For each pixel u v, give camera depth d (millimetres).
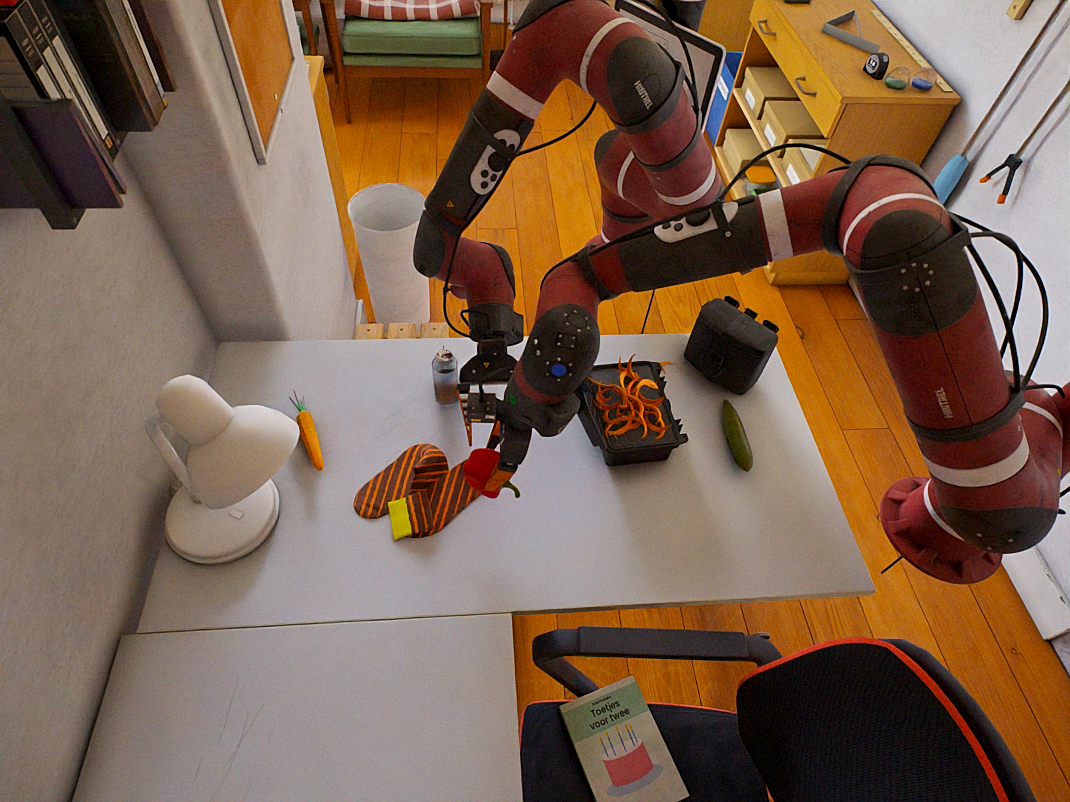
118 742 903
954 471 758
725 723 1165
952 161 2041
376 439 1231
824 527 1168
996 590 1897
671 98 876
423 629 1020
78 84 750
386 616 1029
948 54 2132
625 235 858
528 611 1051
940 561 1126
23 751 781
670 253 850
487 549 1107
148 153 1056
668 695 1672
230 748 906
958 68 2091
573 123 3344
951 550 1101
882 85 2078
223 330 1386
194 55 949
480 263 1127
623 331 2457
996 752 700
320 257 1729
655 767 1104
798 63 2297
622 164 1227
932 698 740
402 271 2119
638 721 1146
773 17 2471
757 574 1106
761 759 1041
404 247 2044
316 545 1095
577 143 3232
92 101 776
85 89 763
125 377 1035
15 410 783
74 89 741
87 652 914
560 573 1088
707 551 1127
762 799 1091
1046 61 1776
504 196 2933
